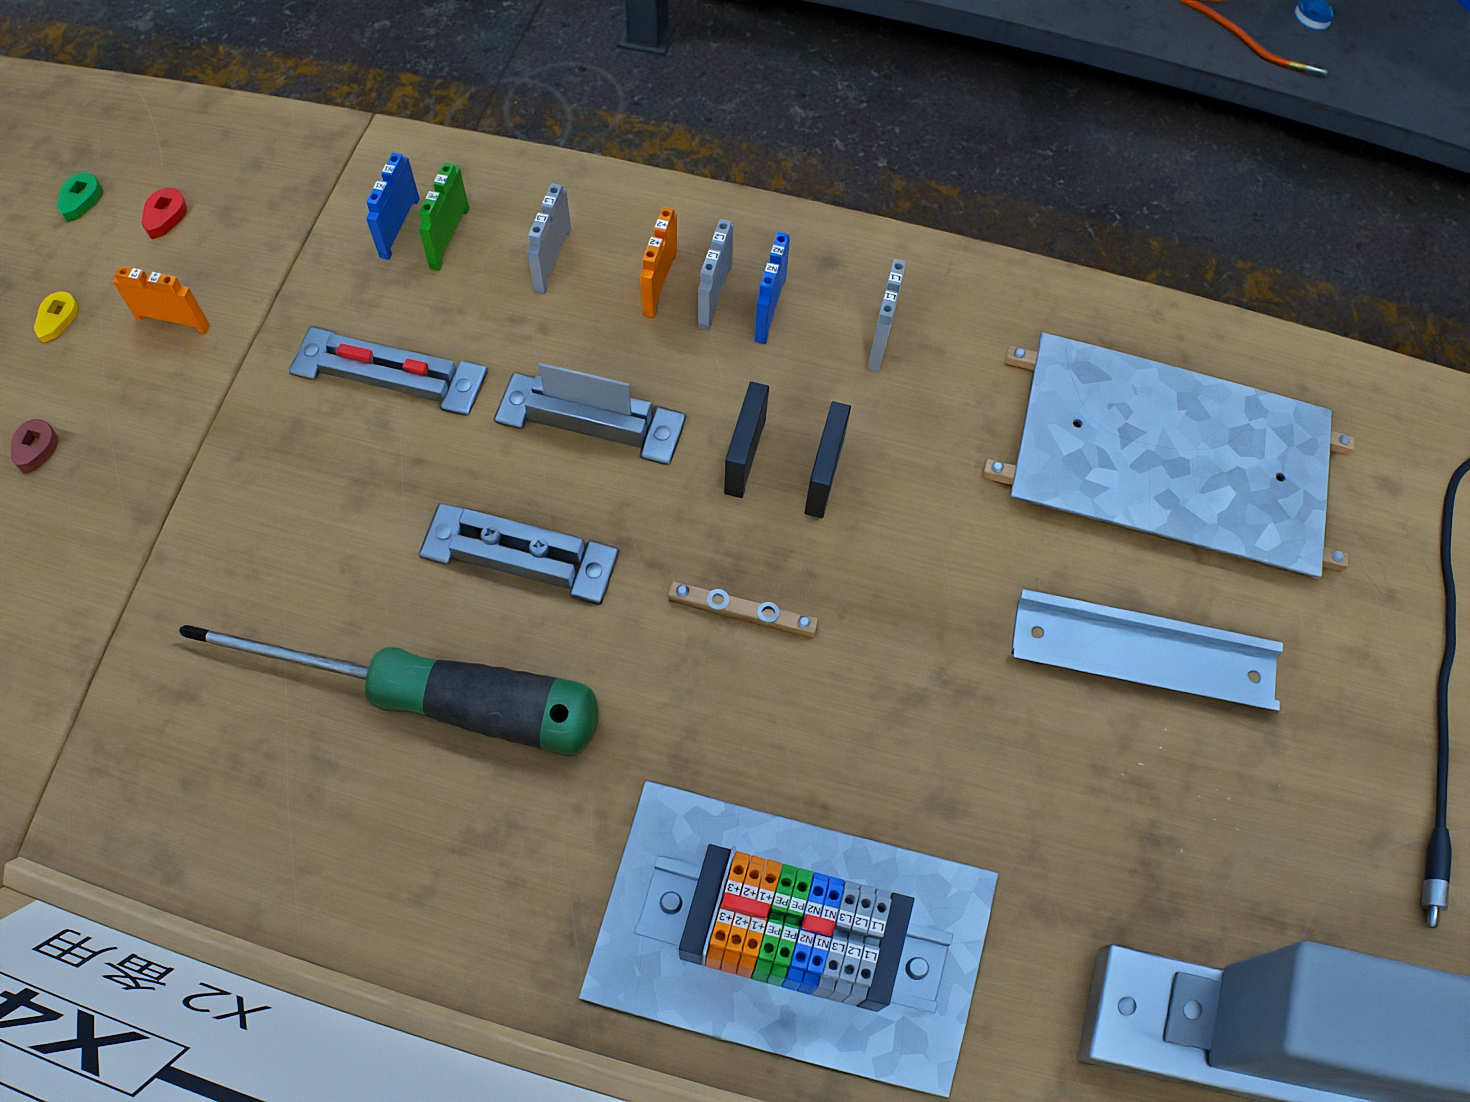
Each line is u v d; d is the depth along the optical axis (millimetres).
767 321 648
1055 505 618
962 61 1823
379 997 511
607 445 642
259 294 680
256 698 587
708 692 590
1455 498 633
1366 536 624
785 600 608
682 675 593
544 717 554
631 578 613
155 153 723
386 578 612
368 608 606
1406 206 1729
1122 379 648
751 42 1833
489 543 603
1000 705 587
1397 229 1711
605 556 613
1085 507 618
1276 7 1644
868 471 636
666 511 627
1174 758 577
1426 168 1762
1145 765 576
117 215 704
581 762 576
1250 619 605
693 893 548
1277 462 629
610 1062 505
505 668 570
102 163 721
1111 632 601
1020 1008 532
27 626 600
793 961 494
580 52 1824
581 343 666
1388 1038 430
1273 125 1786
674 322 672
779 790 571
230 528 622
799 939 497
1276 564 606
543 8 1863
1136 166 1745
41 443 633
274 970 514
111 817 562
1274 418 640
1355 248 1694
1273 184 1738
